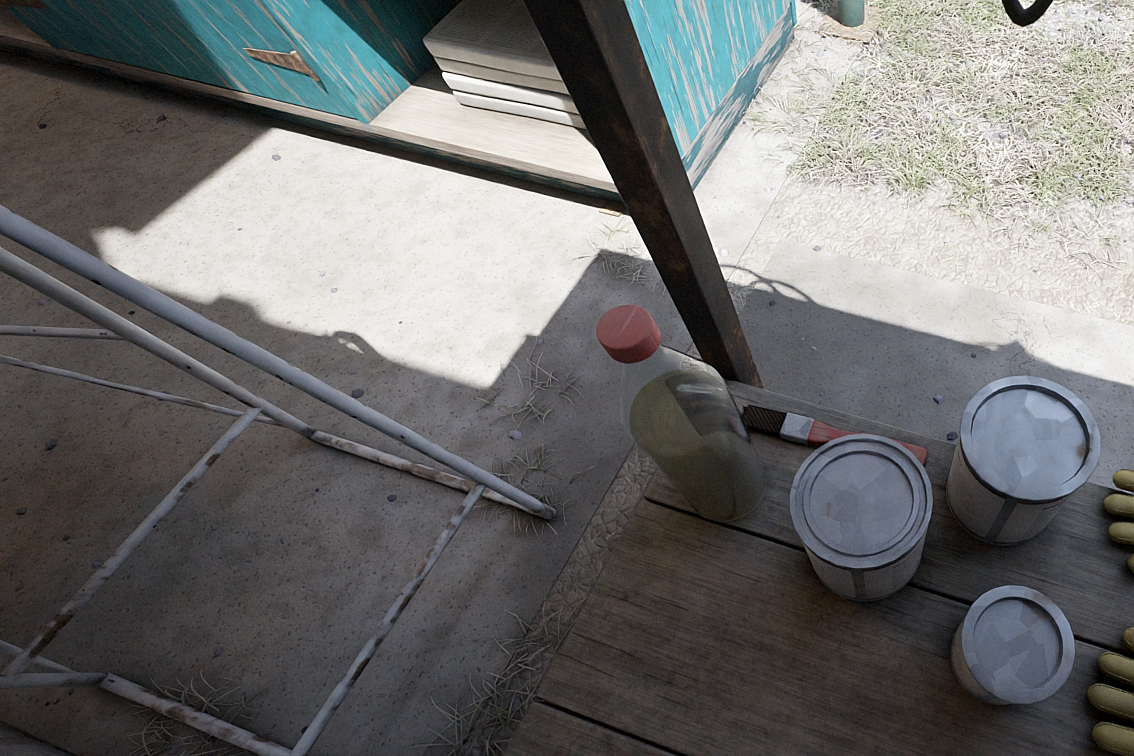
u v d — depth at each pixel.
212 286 0.957
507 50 0.910
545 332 0.917
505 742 0.664
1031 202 1.047
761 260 0.985
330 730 0.668
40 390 0.869
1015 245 1.001
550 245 0.998
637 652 0.497
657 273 0.971
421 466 0.799
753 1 1.070
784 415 0.586
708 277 0.497
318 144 1.112
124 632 0.715
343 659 0.702
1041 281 0.966
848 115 1.154
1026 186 1.051
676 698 0.481
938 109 1.153
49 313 0.933
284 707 0.678
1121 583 0.523
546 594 0.736
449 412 0.853
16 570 0.749
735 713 0.476
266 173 1.077
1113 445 0.830
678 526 0.546
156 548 0.762
